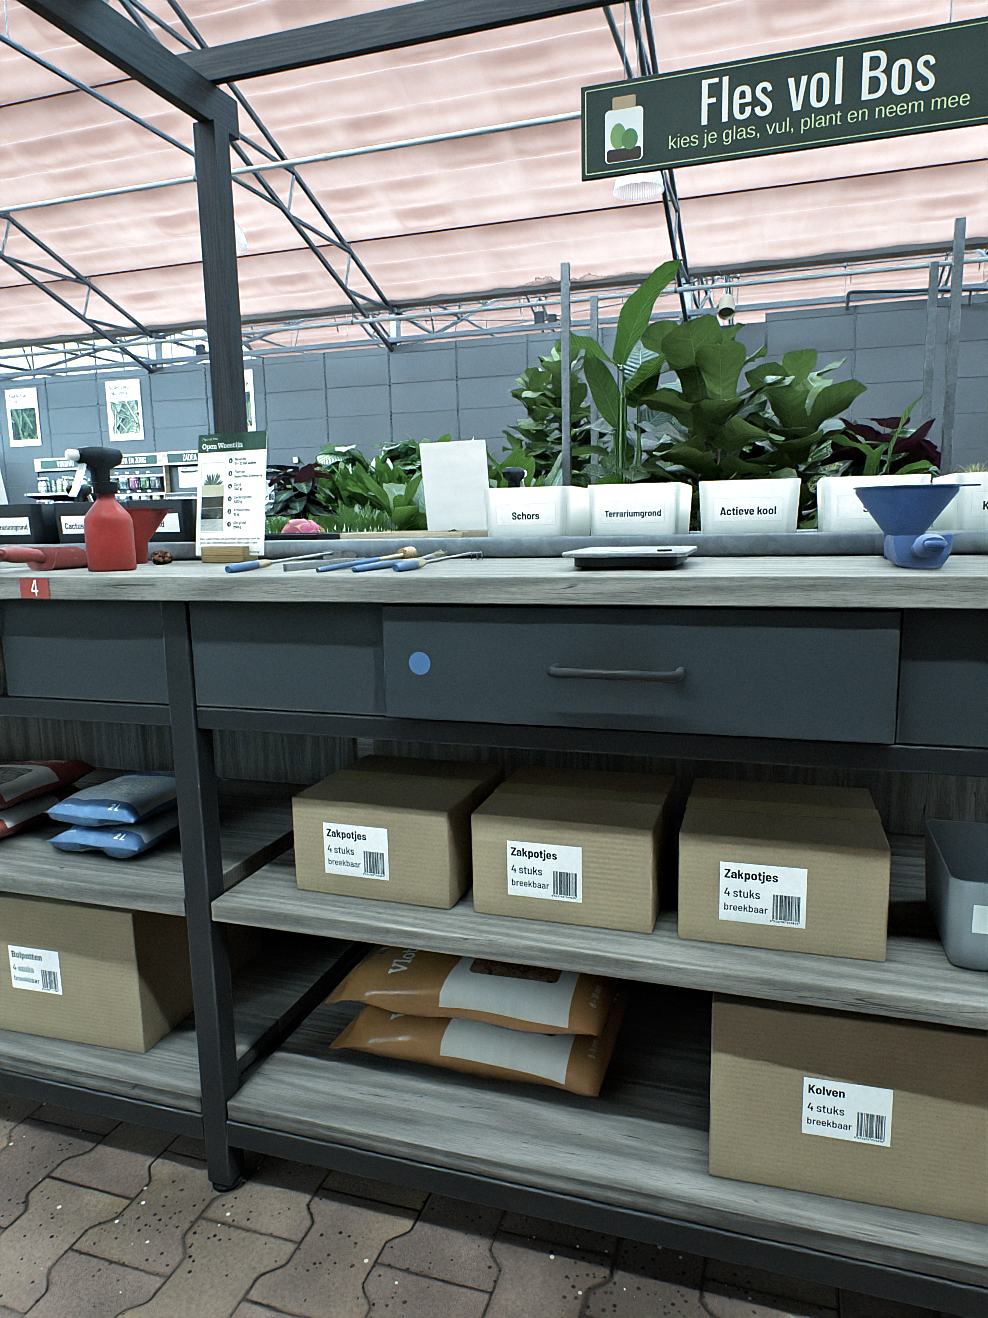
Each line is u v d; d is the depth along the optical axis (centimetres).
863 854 101.8
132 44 303.1
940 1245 100.9
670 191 905.1
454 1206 127.7
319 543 154.4
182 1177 134.5
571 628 99.5
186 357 1311.7
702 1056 137.1
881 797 144.0
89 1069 137.1
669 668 96.7
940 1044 101.7
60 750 196.6
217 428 364.1
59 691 126.5
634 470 340.1
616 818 113.2
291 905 122.2
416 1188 120.2
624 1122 122.5
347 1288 114.4
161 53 317.0
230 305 356.7
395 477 869.9
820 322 1044.3
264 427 1293.8
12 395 1424.8
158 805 144.1
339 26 324.9
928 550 90.5
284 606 112.8
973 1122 102.0
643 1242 120.6
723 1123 110.6
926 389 339.8
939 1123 103.2
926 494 109.8
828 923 104.3
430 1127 122.4
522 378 842.0
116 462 129.5
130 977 139.0
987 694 89.1
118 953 138.9
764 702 94.2
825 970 101.8
